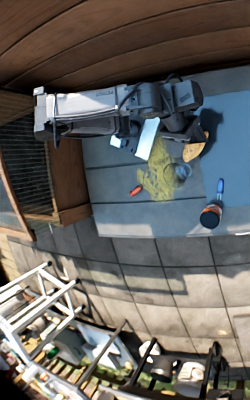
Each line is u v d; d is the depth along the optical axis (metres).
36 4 0.243
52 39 0.378
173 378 1.582
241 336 1.234
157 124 0.696
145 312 1.281
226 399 0.644
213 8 0.476
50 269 1.289
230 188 0.696
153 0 0.391
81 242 1.305
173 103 0.423
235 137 0.702
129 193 0.697
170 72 0.862
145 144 0.693
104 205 0.695
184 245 1.308
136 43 0.558
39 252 1.296
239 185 0.696
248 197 0.695
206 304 1.288
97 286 1.289
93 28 0.414
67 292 1.080
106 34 0.461
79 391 0.378
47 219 0.546
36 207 0.588
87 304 1.278
